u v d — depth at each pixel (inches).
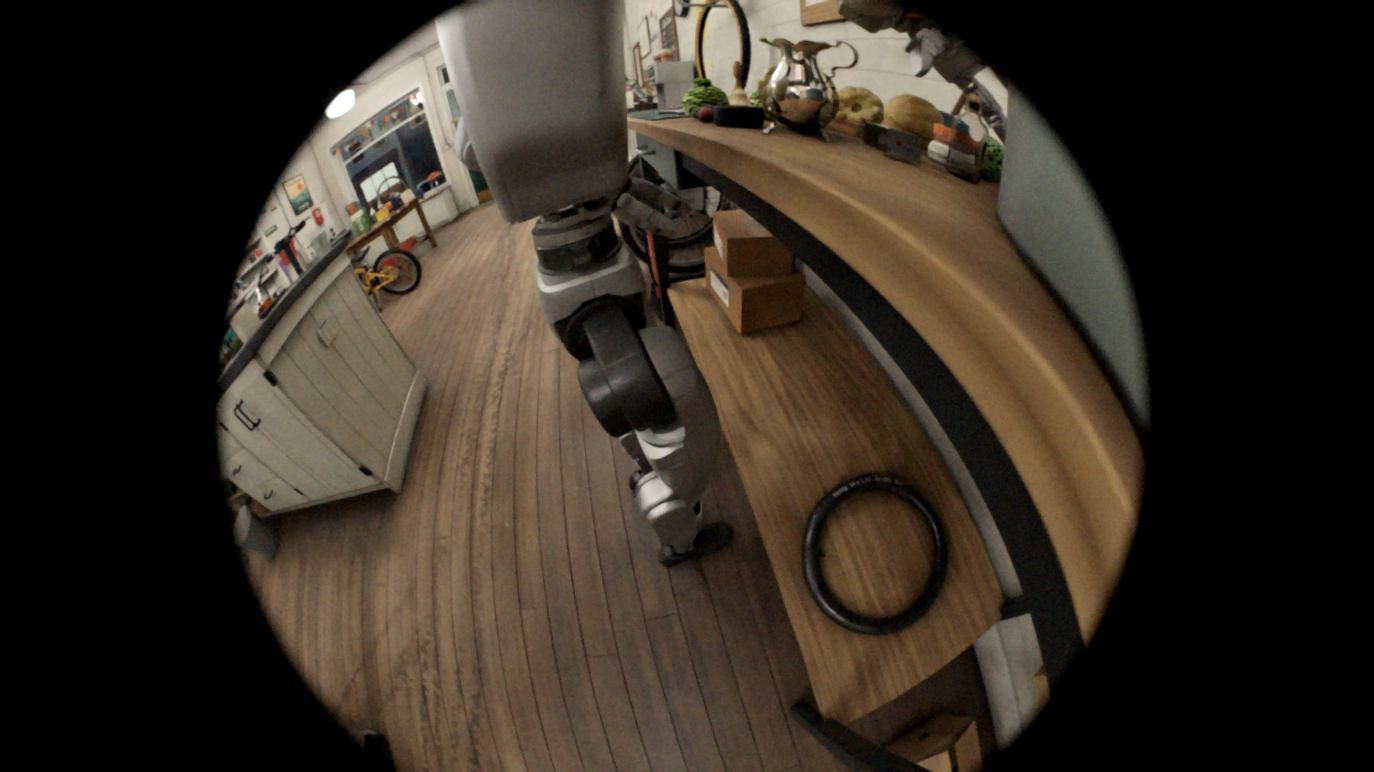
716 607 30.43
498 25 3.12
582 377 12.29
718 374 37.44
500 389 51.50
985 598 18.83
